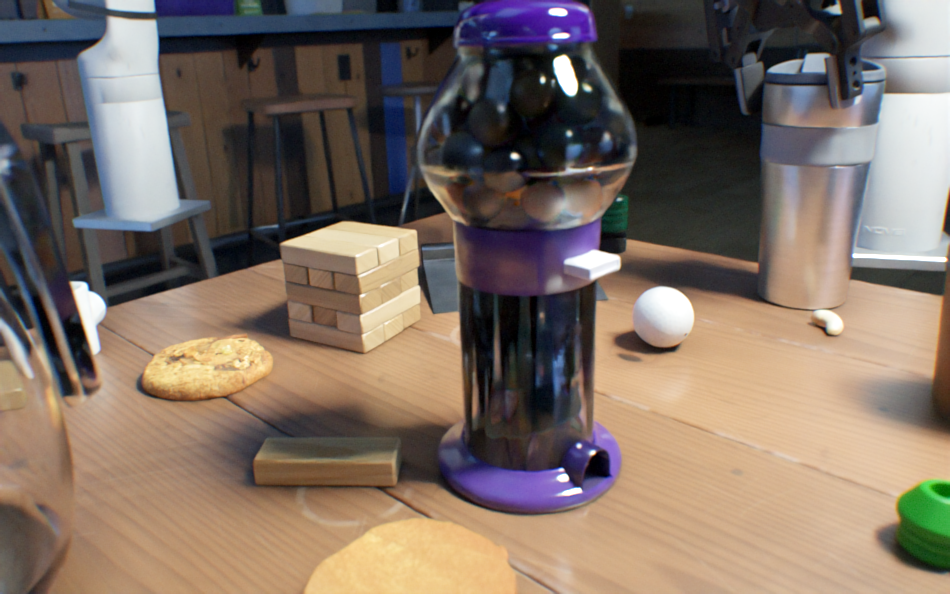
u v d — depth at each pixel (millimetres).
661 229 3662
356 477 385
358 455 387
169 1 2704
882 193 676
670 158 5524
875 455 395
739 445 409
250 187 2802
